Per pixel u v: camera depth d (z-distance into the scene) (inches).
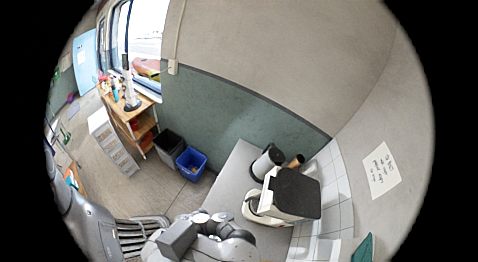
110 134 25.64
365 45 9.43
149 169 50.33
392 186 5.02
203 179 58.62
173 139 53.71
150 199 40.80
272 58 21.05
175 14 18.29
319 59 17.18
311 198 14.51
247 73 25.12
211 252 2.00
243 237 2.71
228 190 24.93
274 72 22.83
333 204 15.45
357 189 12.00
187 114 41.07
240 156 32.58
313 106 23.80
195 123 42.43
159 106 45.04
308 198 14.40
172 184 50.64
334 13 8.99
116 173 38.94
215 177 61.68
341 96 19.28
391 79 7.29
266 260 14.94
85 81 44.70
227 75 27.05
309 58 18.00
